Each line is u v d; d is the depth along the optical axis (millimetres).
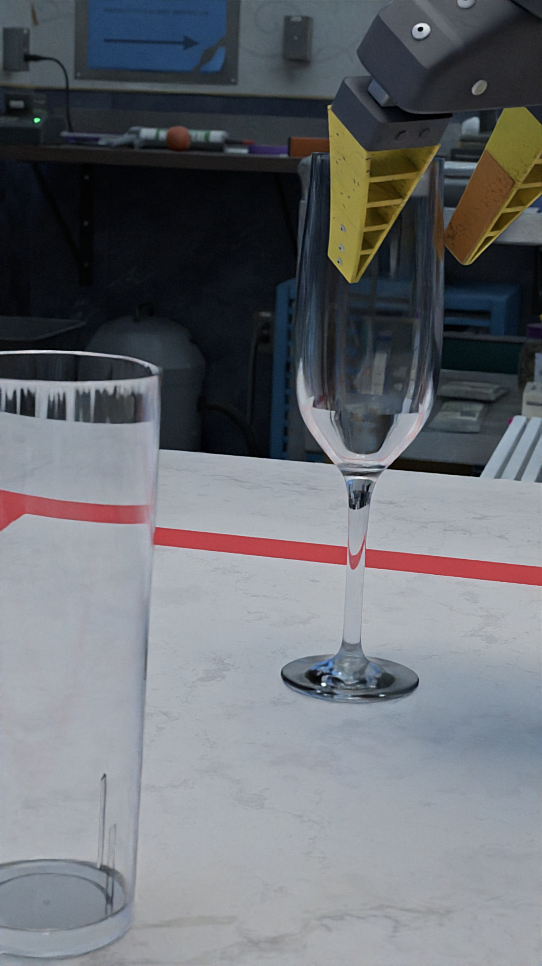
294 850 531
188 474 1096
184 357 4484
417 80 542
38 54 4733
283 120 4585
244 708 659
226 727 637
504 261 4537
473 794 582
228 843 534
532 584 860
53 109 4742
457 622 788
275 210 4653
